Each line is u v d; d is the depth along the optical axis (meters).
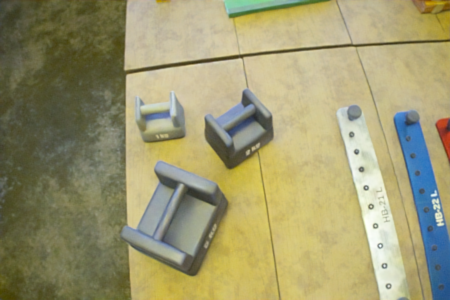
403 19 0.651
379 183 0.526
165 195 0.483
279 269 0.495
